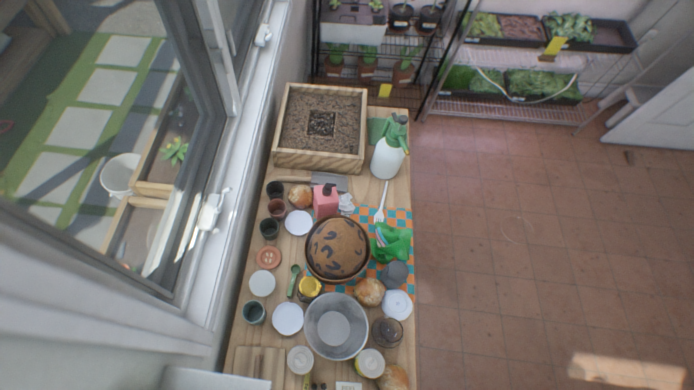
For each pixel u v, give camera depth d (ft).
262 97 3.911
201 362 2.747
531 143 7.984
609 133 7.701
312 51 6.936
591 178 7.484
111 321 1.370
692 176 7.452
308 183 4.102
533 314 6.127
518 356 5.801
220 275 2.916
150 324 1.712
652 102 6.749
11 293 0.899
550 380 5.617
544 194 7.315
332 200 3.496
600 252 6.661
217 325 2.905
